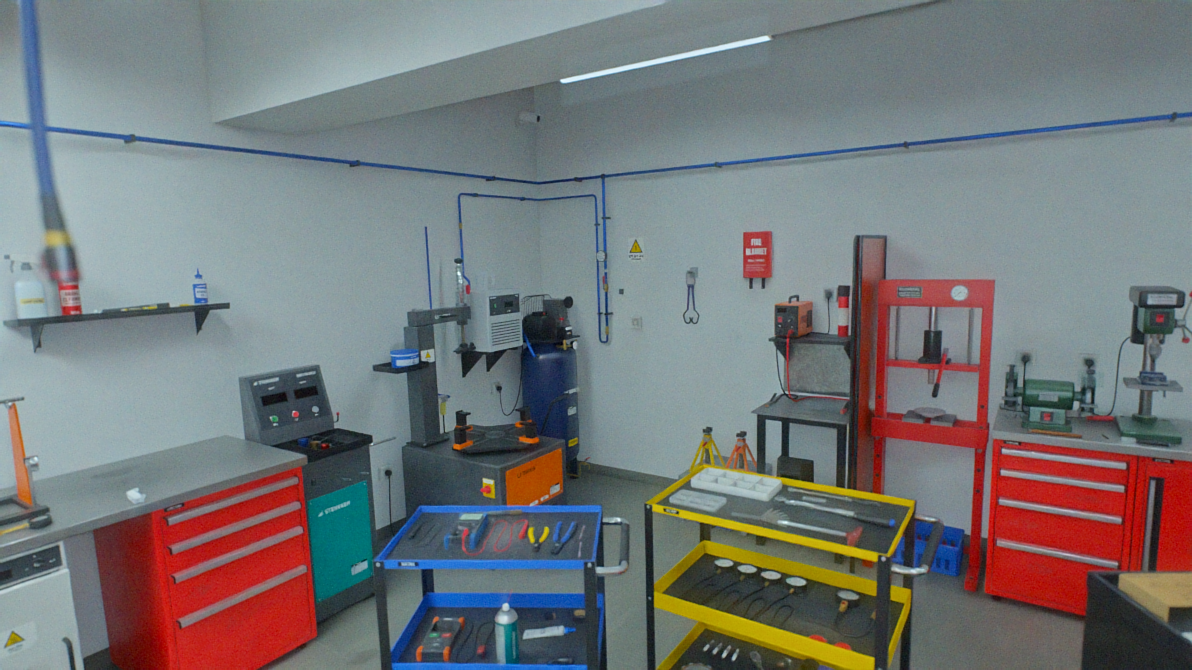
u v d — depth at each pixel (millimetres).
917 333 3676
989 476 3567
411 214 4048
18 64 2472
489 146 4582
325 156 3545
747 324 4232
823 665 2189
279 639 2777
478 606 2231
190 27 2957
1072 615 2987
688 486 2362
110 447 2786
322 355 3593
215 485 2491
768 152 4013
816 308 3972
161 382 2935
